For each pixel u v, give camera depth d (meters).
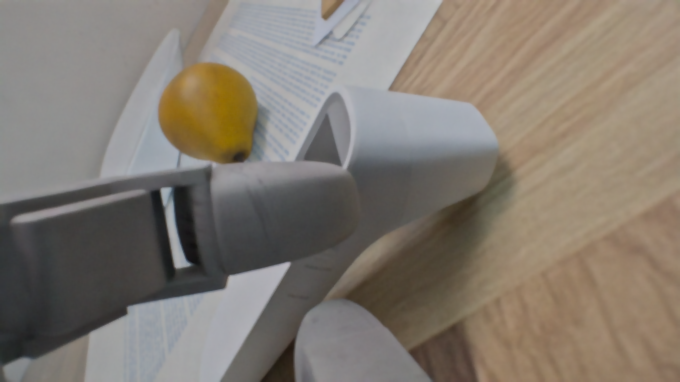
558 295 0.111
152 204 0.099
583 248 0.111
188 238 0.111
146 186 0.098
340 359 0.070
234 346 0.163
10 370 0.681
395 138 0.120
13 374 0.683
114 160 0.600
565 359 0.104
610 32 0.130
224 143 0.282
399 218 0.132
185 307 0.292
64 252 0.077
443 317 0.134
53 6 0.670
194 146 0.291
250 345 0.157
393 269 0.159
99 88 0.706
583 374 0.100
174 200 0.109
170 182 0.098
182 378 0.253
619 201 0.109
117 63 0.715
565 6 0.147
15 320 0.080
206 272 0.100
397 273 0.157
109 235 0.084
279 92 0.319
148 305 0.353
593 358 0.099
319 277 0.141
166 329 0.302
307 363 0.071
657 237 0.099
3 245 0.078
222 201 0.097
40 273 0.075
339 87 0.135
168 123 0.295
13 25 0.647
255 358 0.163
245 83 0.308
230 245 0.098
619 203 0.108
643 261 0.099
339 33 0.276
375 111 0.124
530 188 0.129
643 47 0.120
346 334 0.080
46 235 0.075
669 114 0.108
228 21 0.564
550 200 0.123
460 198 0.135
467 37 0.180
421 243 0.154
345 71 0.251
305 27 0.332
